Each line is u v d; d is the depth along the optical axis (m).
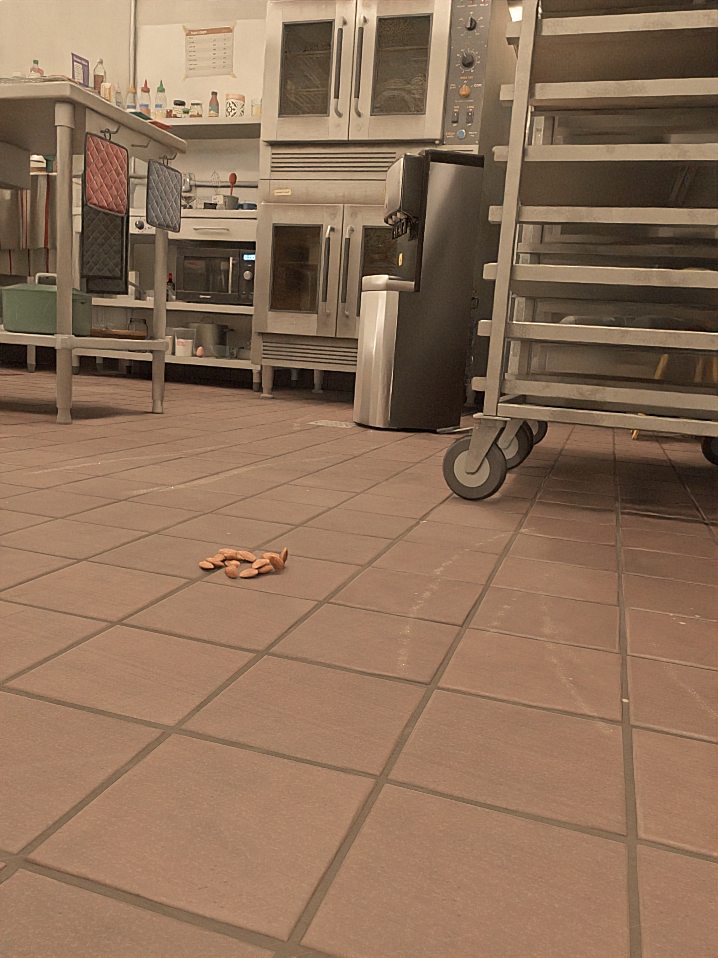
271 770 0.519
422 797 0.501
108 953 0.360
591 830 0.480
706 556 1.191
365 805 0.490
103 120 2.175
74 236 4.242
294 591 0.892
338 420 2.866
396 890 0.413
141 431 2.191
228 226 3.932
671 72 1.472
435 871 0.430
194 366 4.814
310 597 0.875
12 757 0.514
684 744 0.594
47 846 0.428
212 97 4.210
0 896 0.390
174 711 0.592
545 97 1.348
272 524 1.204
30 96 2.054
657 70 1.466
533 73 1.527
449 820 0.478
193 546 1.049
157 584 0.882
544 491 1.667
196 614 0.795
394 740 0.571
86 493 1.330
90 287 2.825
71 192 2.122
